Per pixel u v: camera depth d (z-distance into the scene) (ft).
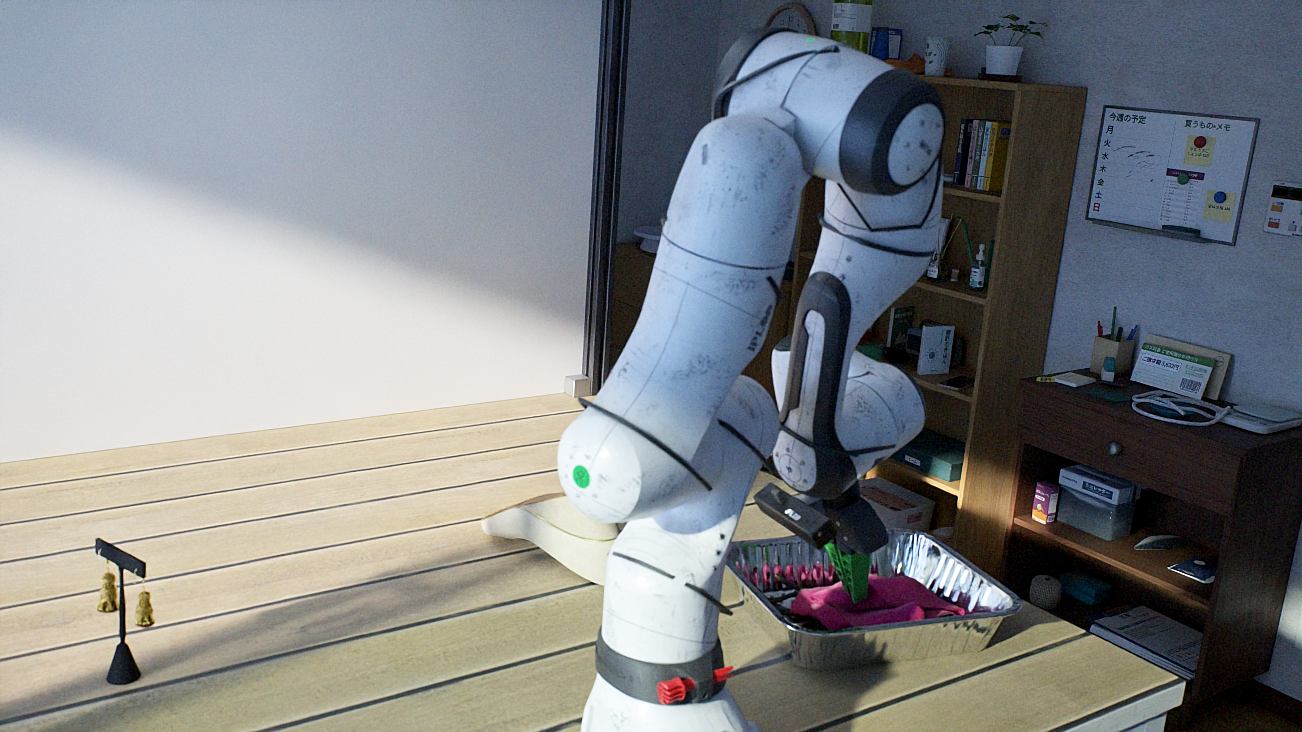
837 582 5.362
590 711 3.763
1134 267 10.907
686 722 3.629
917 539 5.450
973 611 5.047
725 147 3.212
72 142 5.918
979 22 12.014
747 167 3.199
